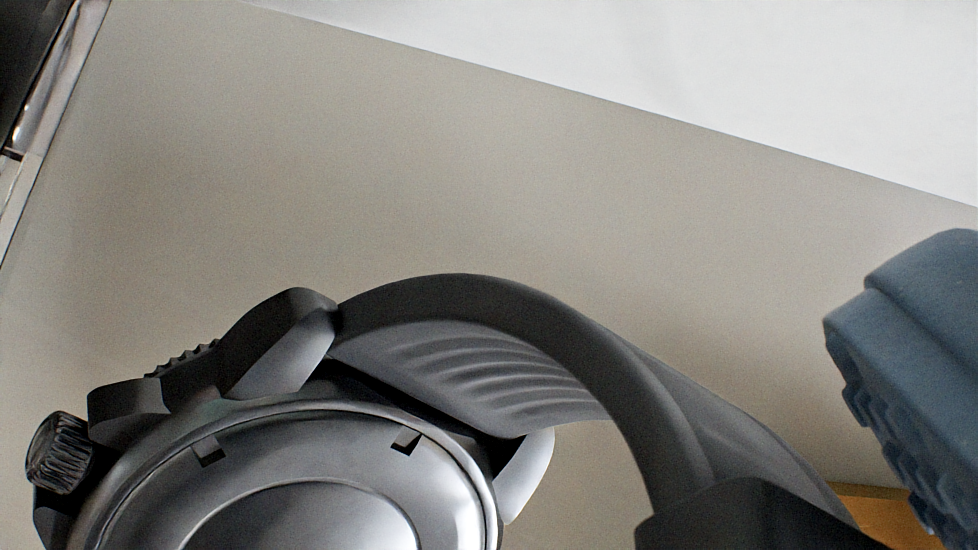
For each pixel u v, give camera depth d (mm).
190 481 97
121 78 145
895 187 163
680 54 92
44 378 175
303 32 143
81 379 175
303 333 95
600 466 194
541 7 89
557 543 206
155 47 143
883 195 164
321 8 96
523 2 89
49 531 99
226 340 101
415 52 146
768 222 165
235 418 96
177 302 167
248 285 166
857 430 193
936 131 96
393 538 107
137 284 165
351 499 103
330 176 156
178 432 96
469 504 108
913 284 61
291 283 167
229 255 163
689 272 170
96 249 161
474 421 106
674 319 175
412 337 93
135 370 175
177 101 148
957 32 88
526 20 91
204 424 96
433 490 106
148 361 174
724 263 169
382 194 158
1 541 197
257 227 160
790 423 191
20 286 164
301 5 96
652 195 161
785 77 93
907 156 101
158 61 144
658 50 92
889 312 61
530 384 96
